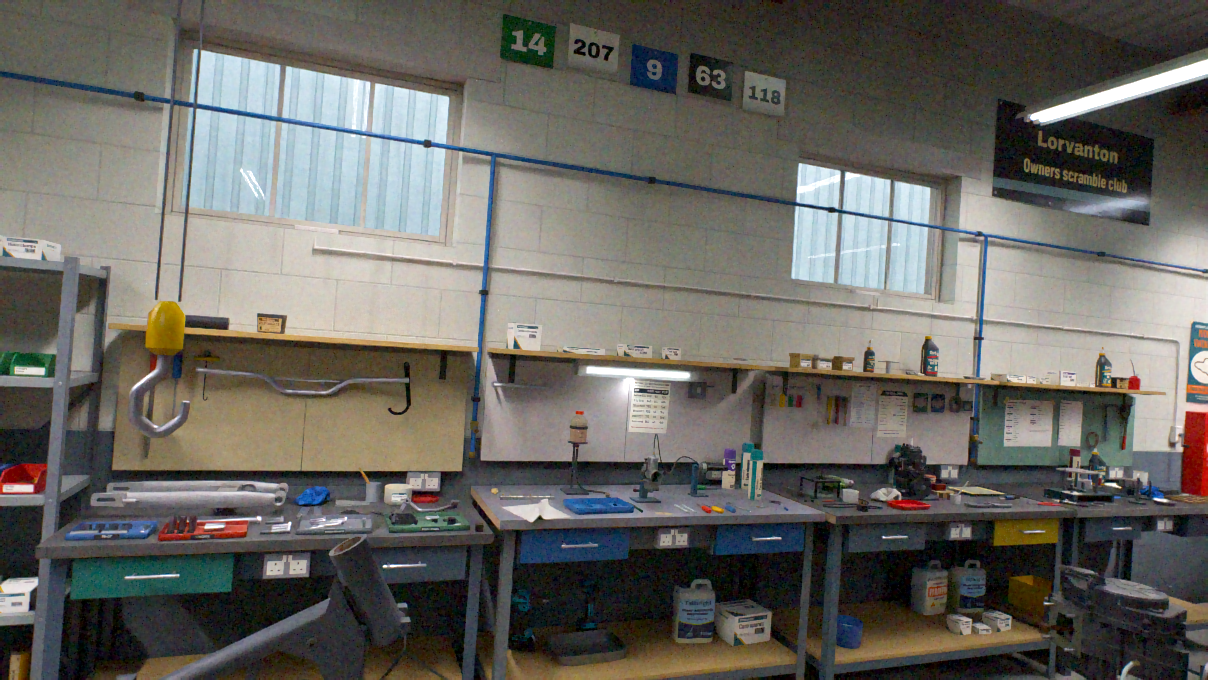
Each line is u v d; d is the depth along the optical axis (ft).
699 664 10.241
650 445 11.828
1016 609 13.627
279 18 9.859
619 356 10.937
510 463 11.099
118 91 9.079
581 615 11.545
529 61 11.108
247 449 9.677
